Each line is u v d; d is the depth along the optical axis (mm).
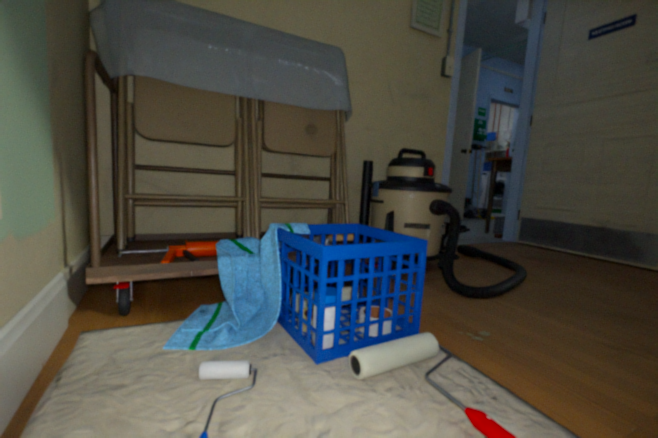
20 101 609
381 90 1915
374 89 1892
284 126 1422
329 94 1519
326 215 1860
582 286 1522
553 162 2452
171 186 1468
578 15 2298
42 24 725
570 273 1766
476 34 4773
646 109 1967
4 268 544
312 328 753
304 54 1518
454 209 1427
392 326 846
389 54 1907
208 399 604
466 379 715
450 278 1299
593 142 2217
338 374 707
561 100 2400
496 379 724
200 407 582
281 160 1690
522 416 606
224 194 1580
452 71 2092
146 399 594
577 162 2305
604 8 2159
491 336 939
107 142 1335
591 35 2224
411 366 754
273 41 1496
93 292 1096
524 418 601
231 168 1579
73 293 938
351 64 1801
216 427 538
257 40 1398
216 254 1127
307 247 769
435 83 2099
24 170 625
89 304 998
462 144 4467
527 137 2683
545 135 2505
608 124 2140
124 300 898
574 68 2322
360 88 1848
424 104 2080
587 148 2249
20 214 606
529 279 1592
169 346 772
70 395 592
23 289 617
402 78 1973
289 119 1431
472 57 4311
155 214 1453
